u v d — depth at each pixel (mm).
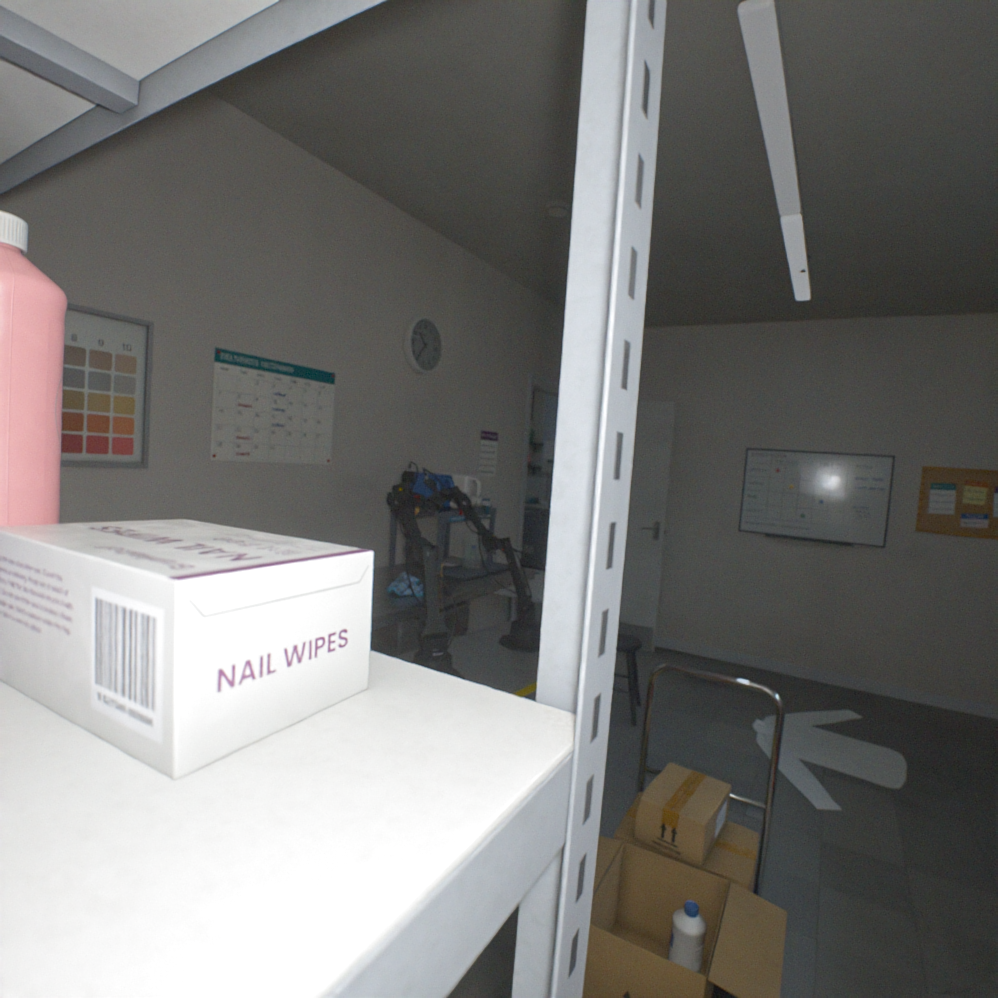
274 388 2254
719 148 2045
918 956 1711
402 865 158
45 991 110
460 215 2808
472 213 2775
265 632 217
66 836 156
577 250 263
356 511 2719
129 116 464
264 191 2127
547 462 7861
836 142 1937
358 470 2706
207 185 1934
